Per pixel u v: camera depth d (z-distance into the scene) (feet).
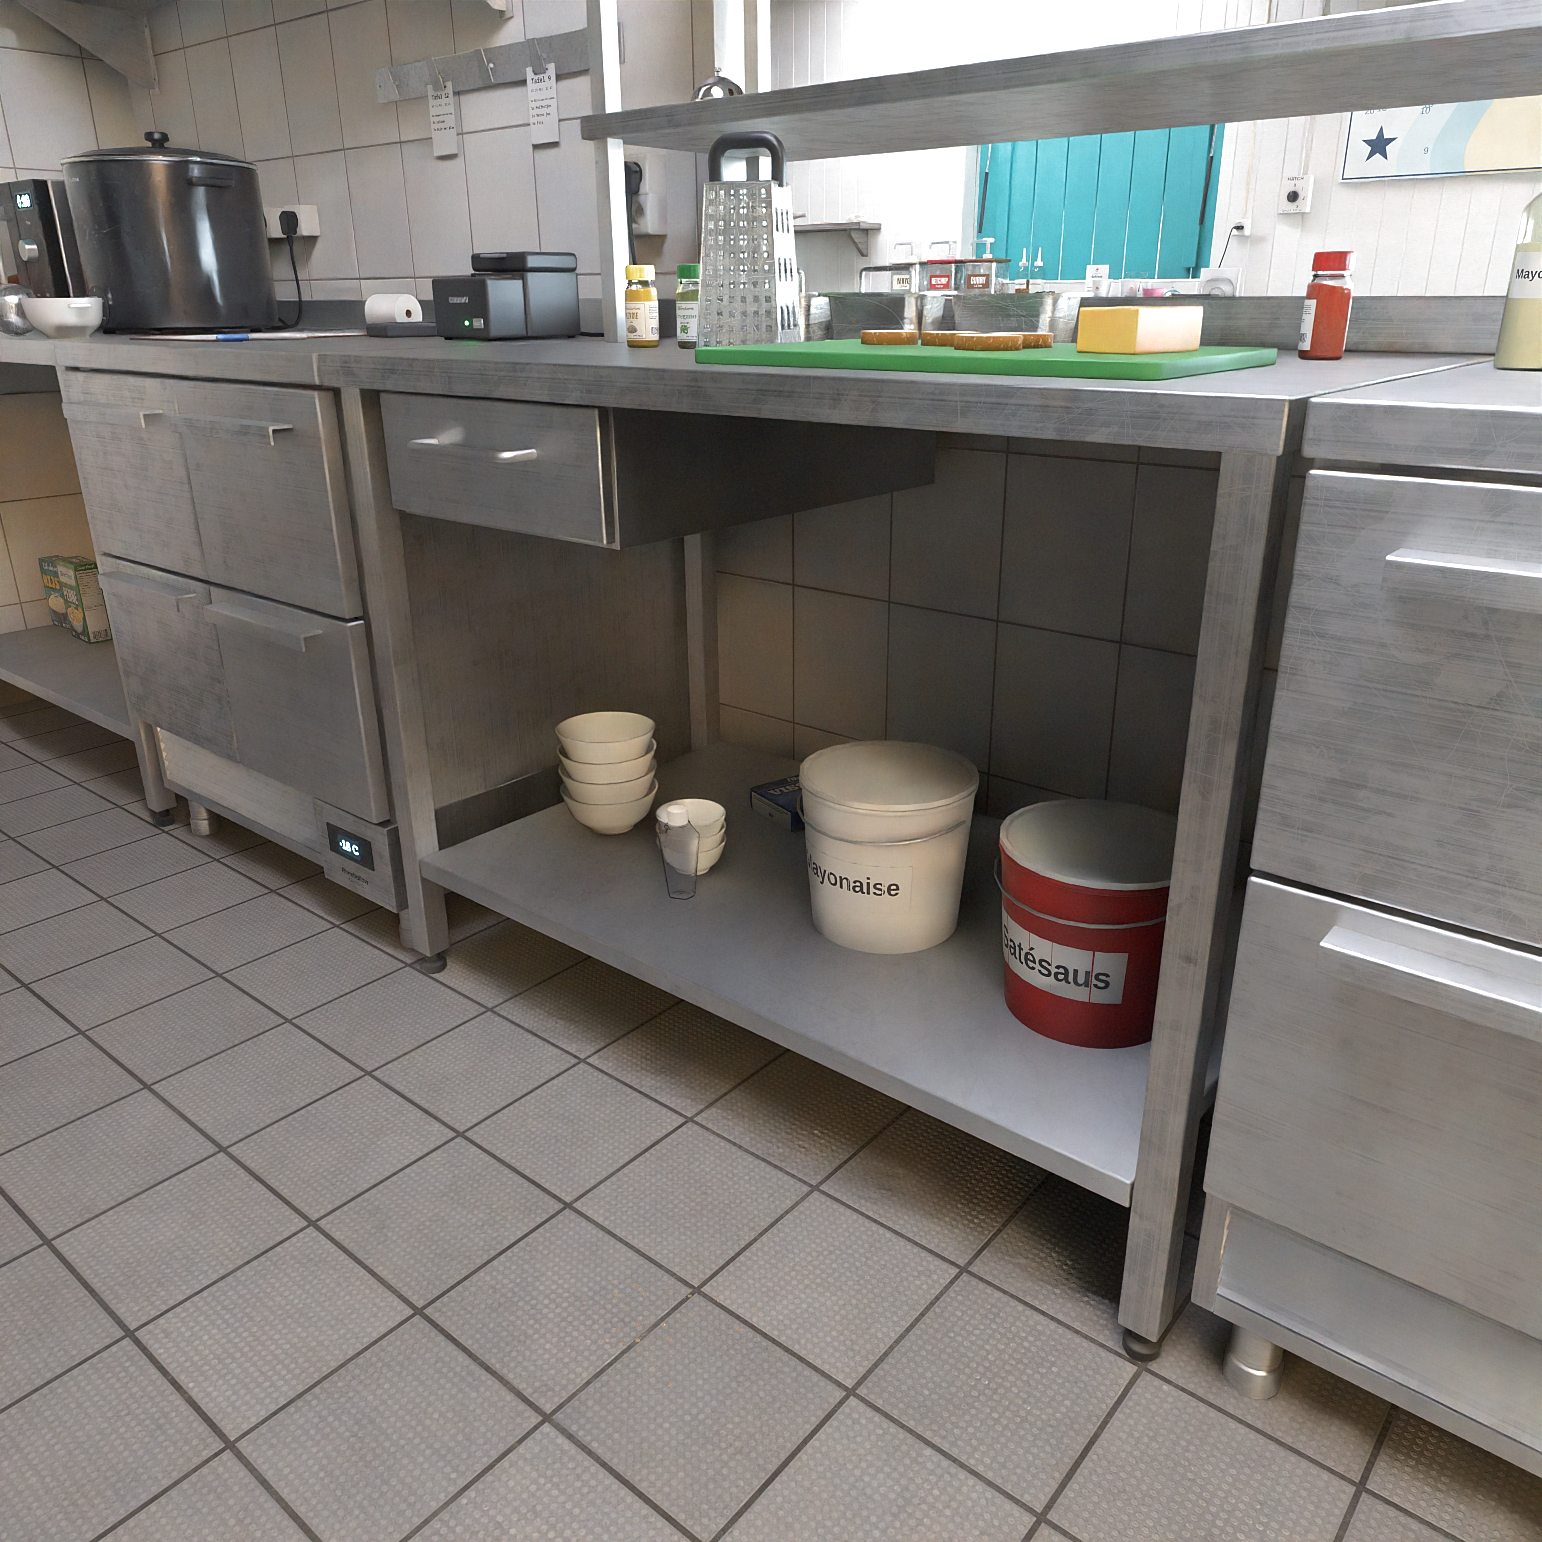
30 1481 3.511
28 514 9.991
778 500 5.015
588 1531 3.359
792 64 19.688
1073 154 17.703
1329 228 15.455
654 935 5.138
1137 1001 4.276
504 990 5.974
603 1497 3.454
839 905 4.970
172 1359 3.911
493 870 5.727
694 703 7.280
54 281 8.215
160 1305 4.121
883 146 5.979
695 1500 3.444
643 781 5.964
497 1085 5.257
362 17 7.837
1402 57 3.765
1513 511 2.503
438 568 5.815
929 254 19.091
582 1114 5.067
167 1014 5.792
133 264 7.306
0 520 9.845
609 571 6.666
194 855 7.438
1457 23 3.447
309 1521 3.392
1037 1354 3.910
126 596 6.976
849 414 3.474
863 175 19.436
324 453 5.264
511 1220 4.490
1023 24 17.173
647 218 6.615
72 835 7.725
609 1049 5.502
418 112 7.752
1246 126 15.733
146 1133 4.969
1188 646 5.497
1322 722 2.870
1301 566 2.801
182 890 7.000
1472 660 2.629
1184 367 3.298
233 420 5.544
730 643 7.316
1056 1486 3.478
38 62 9.349
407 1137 4.936
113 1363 3.898
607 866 5.760
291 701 6.072
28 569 10.082
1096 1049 4.347
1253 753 5.445
